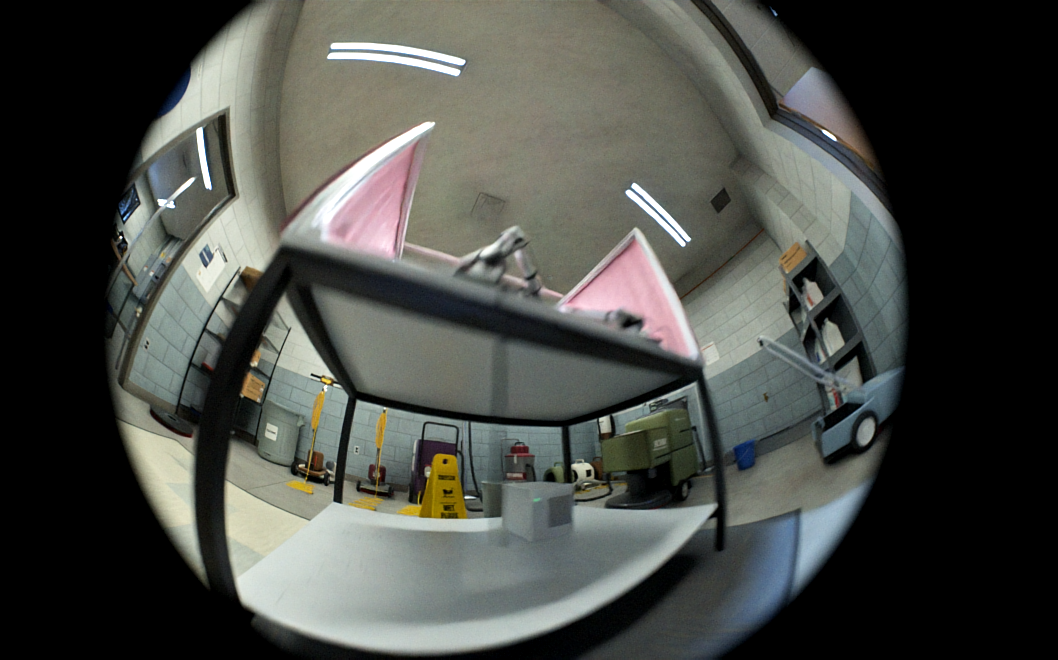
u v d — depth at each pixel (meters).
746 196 1.565
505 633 0.119
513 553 0.490
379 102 1.266
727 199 1.795
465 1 0.561
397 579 0.249
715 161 1.476
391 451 2.417
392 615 0.119
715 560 0.241
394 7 0.479
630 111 1.339
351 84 1.029
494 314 0.396
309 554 0.195
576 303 1.844
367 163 0.470
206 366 0.828
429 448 2.120
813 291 0.678
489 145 1.758
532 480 2.511
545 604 0.204
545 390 0.840
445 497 1.190
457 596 0.230
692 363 0.696
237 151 0.694
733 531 0.341
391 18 0.574
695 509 0.493
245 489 0.452
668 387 0.872
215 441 0.088
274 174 1.420
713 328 2.406
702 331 2.571
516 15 0.704
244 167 0.897
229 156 0.624
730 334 2.130
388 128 1.505
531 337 0.421
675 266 2.887
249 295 0.198
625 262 1.423
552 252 2.843
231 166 0.714
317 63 0.691
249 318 0.187
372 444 2.346
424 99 1.330
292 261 0.261
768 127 0.501
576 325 0.466
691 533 0.330
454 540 0.578
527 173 1.998
